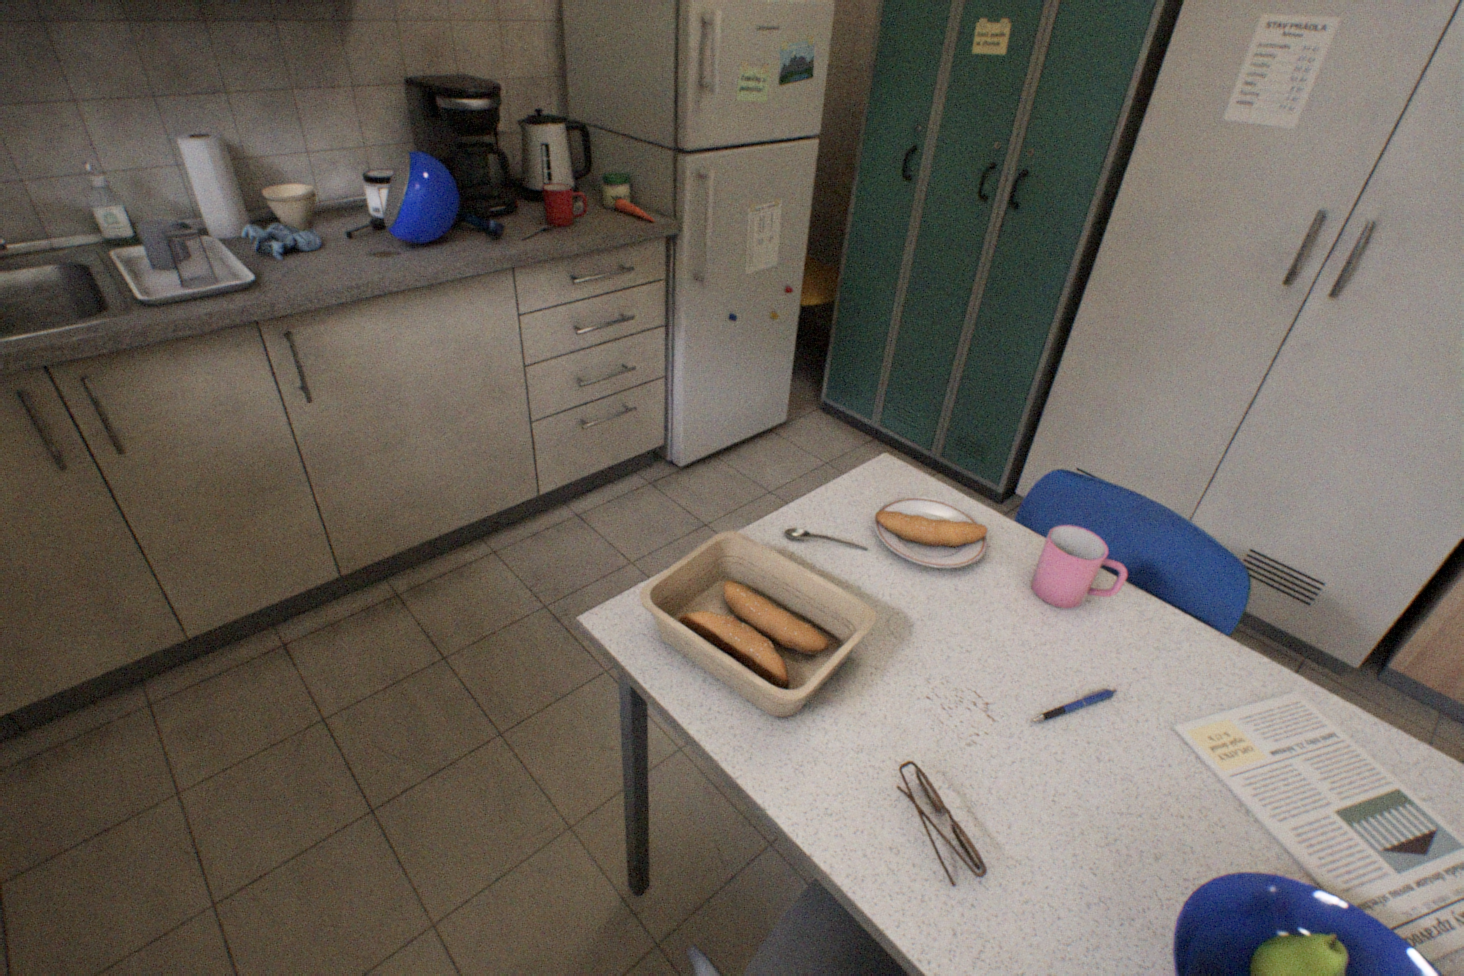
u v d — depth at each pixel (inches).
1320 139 62.49
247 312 58.26
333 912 54.47
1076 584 41.25
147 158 68.09
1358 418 67.35
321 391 66.63
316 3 71.22
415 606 80.51
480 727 68.28
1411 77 57.13
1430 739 72.23
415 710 69.45
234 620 73.93
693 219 83.61
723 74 77.31
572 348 83.29
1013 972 26.63
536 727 68.58
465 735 67.50
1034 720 35.61
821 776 32.84
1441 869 30.36
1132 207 75.23
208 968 51.02
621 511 96.28
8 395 51.89
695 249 85.88
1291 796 32.89
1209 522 80.51
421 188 66.69
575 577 85.55
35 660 60.86
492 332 75.56
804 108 87.14
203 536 65.48
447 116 74.64
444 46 80.50
